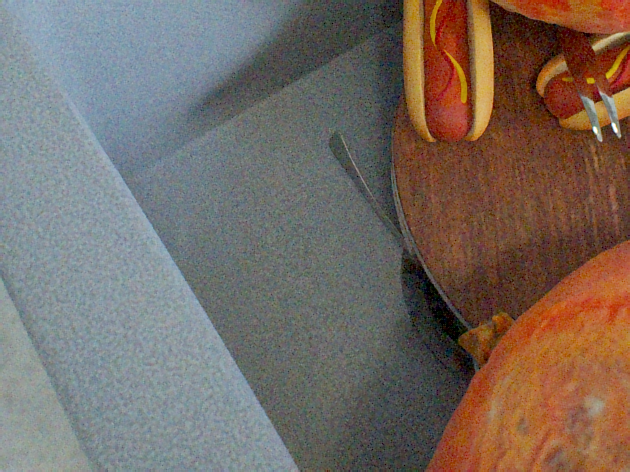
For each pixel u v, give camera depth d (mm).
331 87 455
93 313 181
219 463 165
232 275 376
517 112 379
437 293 426
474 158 368
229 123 426
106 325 180
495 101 382
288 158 421
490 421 194
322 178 416
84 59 311
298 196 408
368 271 386
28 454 170
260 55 406
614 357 181
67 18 288
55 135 210
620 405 173
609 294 197
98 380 173
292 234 394
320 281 380
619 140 369
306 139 430
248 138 426
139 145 388
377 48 477
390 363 360
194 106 397
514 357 204
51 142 208
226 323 362
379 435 340
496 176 363
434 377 359
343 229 399
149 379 174
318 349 359
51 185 200
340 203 408
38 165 203
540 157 367
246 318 364
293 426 338
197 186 404
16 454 170
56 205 197
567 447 173
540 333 203
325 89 454
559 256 344
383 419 345
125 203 199
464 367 362
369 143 434
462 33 368
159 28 330
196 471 164
